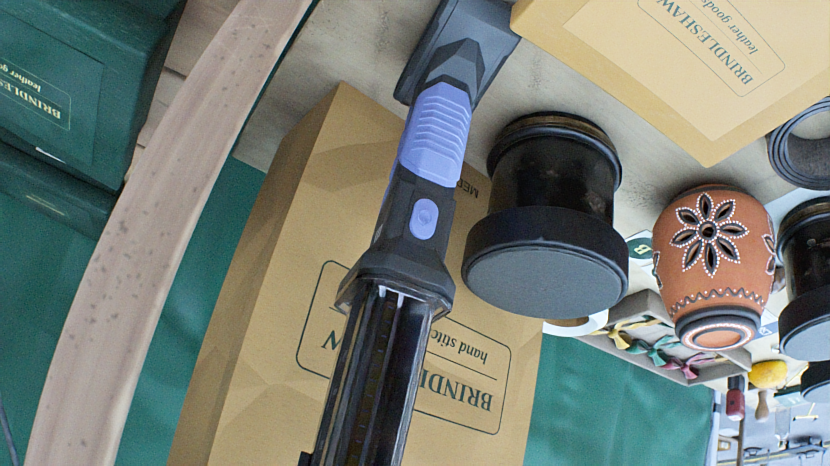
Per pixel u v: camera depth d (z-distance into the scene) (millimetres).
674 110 254
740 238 330
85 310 103
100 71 164
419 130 274
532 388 416
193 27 198
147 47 156
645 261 511
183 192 125
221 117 137
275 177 418
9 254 467
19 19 141
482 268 337
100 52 155
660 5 201
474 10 280
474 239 337
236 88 143
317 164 350
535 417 770
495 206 354
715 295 331
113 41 149
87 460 91
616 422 881
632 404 924
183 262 579
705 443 1026
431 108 279
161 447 498
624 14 212
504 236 314
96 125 197
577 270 314
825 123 288
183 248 122
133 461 473
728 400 728
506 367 405
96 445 94
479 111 384
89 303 104
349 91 385
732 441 3587
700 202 355
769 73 210
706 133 260
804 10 170
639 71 238
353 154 371
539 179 337
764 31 190
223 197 624
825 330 313
